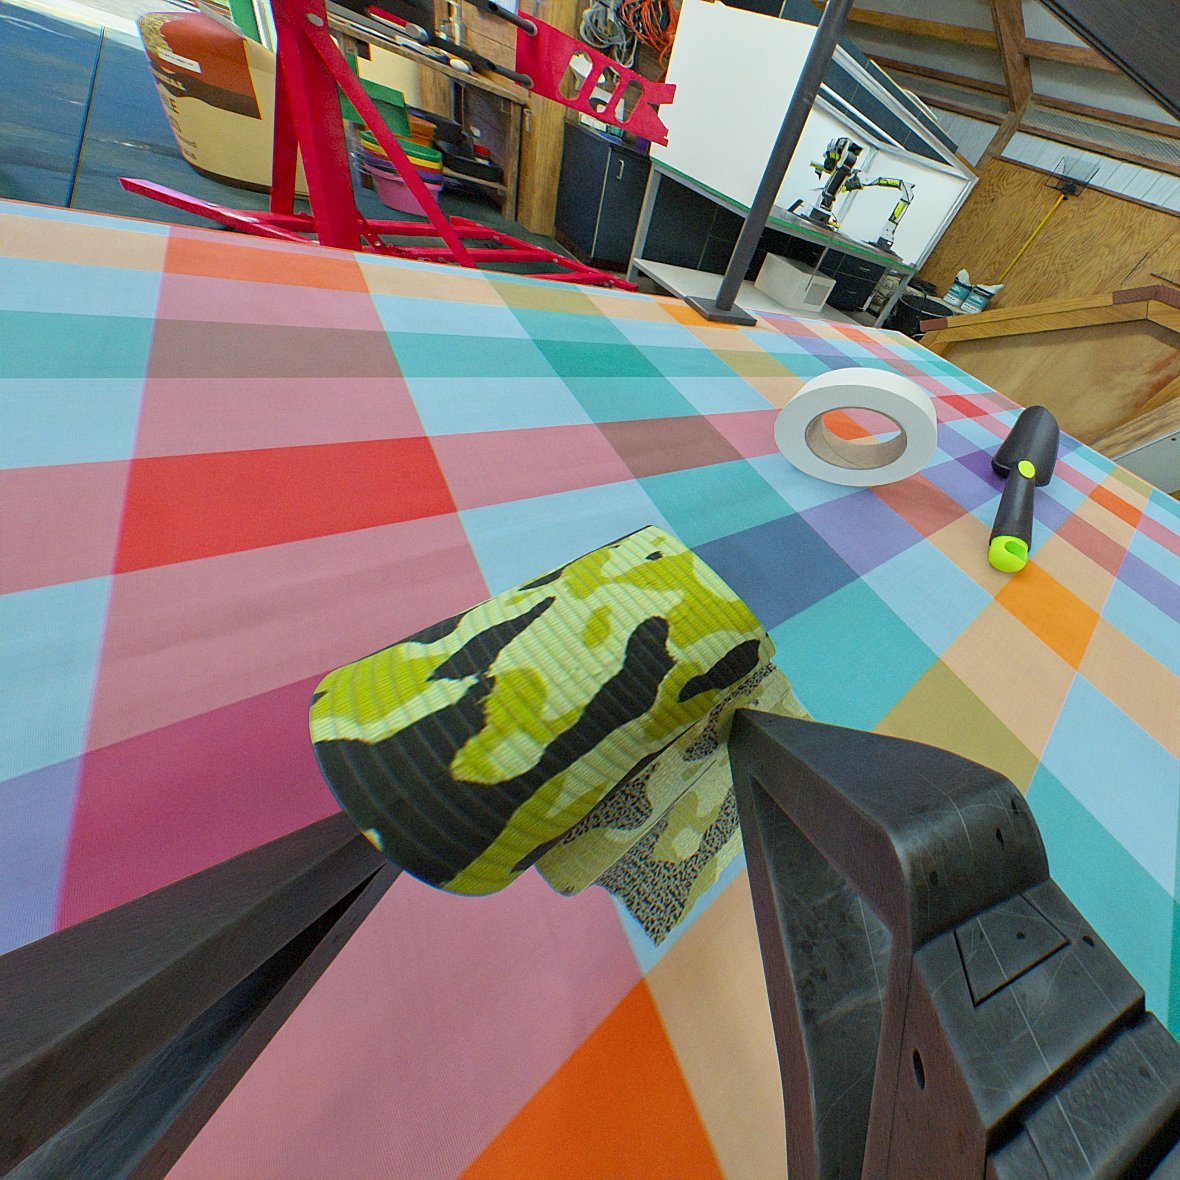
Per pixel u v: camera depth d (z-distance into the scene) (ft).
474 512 0.543
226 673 0.343
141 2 11.443
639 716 0.230
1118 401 3.244
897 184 7.324
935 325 3.863
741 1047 0.291
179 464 0.457
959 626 0.710
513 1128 0.240
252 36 10.607
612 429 0.788
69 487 0.404
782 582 0.642
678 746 0.295
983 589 0.819
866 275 12.588
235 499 0.450
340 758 0.175
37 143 4.403
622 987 0.292
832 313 9.831
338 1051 0.239
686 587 0.270
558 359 0.913
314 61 3.435
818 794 0.196
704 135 5.673
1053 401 3.522
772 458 0.915
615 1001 0.287
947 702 0.580
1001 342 3.686
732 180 5.538
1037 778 0.538
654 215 7.578
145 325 0.585
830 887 0.211
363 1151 0.221
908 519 0.922
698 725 0.307
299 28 3.275
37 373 0.478
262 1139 0.214
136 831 0.271
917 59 15.634
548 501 0.601
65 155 4.418
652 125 5.090
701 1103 0.268
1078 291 14.002
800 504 0.819
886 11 14.220
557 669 0.218
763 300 8.357
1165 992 0.407
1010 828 0.164
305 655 0.370
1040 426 1.571
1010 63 12.373
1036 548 1.036
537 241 7.817
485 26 7.598
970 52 13.805
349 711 0.189
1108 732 0.645
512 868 0.196
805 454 0.875
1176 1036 0.383
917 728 0.532
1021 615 0.798
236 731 0.320
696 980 0.307
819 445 0.899
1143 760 0.626
